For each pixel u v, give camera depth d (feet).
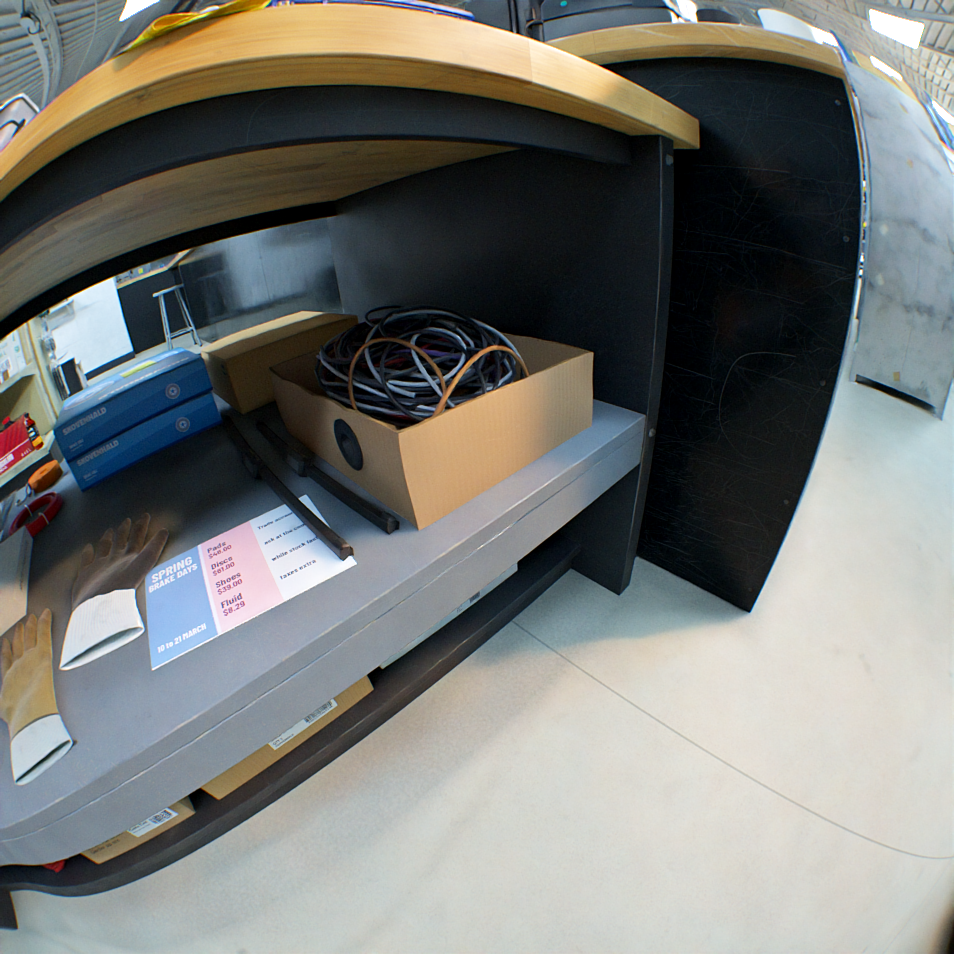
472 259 2.233
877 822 1.105
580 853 1.443
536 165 1.655
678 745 1.797
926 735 1.351
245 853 1.406
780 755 1.625
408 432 1.179
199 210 1.645
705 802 1.533
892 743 1.432
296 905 1.229
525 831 1.553
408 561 1.242
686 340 1.970
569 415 1.701
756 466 1.982
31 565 1.292
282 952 1.000
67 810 0.534
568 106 0.954
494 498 1.468
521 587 2.433
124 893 0.946
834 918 0.747
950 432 4.141
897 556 2.525
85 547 1.309
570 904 1.256
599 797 1.647
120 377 2.149
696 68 1.151
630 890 1.267
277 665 0.961
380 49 0.510
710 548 2.417
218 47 0.322
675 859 1.344
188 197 1.265
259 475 1.669
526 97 0.871
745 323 1.704
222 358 2.218
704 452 2.184
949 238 2.922
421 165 1.917
